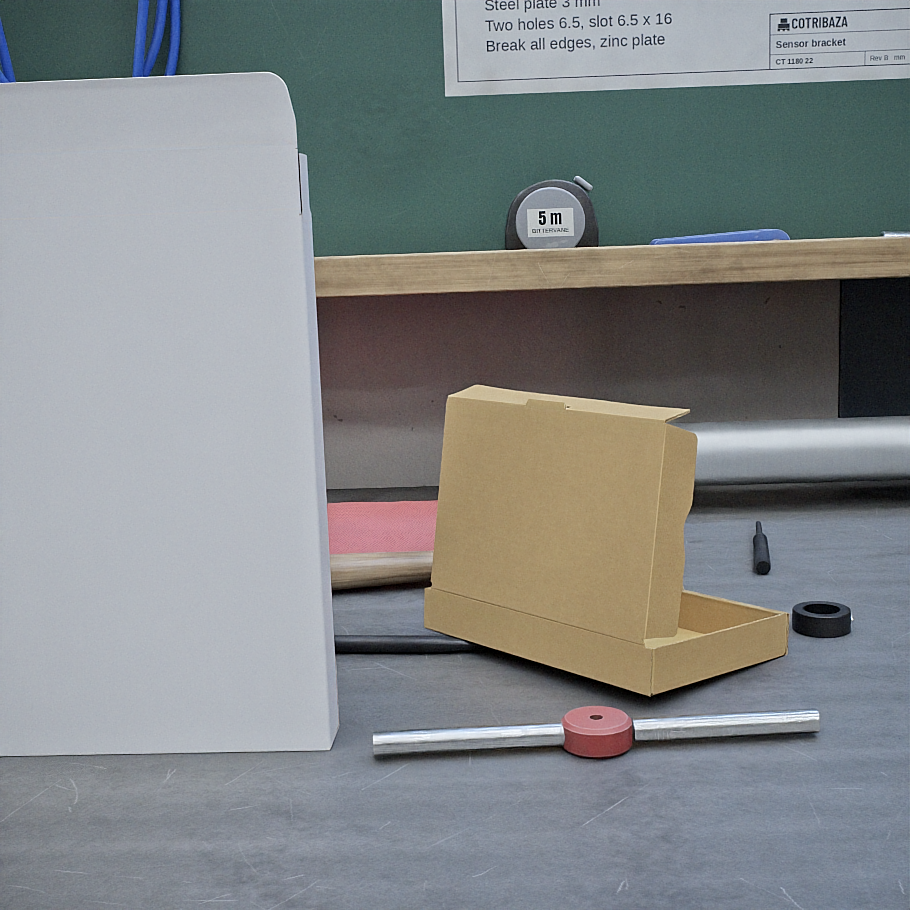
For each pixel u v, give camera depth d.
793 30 1.071
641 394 1.182
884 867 0.486
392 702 0.668
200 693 0.608
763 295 1.165
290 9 1.078
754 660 0.697
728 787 0.557
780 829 0.518
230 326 0.578
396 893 0.480
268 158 0.565
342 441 1.196
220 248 0.572
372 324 1.177
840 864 0.489
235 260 0.573
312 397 0.583
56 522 0.597
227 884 0.491
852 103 1.081
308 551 0.594
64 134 0.566
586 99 1.085
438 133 1.092
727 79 1.079
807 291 1.163
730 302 1.166
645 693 0.642
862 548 0.929
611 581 0.656
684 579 0.868
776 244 0.982
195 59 1.086
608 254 0.986
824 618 0.740
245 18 1.080
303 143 1.096
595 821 0.531
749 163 1.091
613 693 0.669
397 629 0.786
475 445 0.729
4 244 0.576
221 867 0.504
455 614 0.739
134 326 0.580
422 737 0.595
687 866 0.492
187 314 0.578
